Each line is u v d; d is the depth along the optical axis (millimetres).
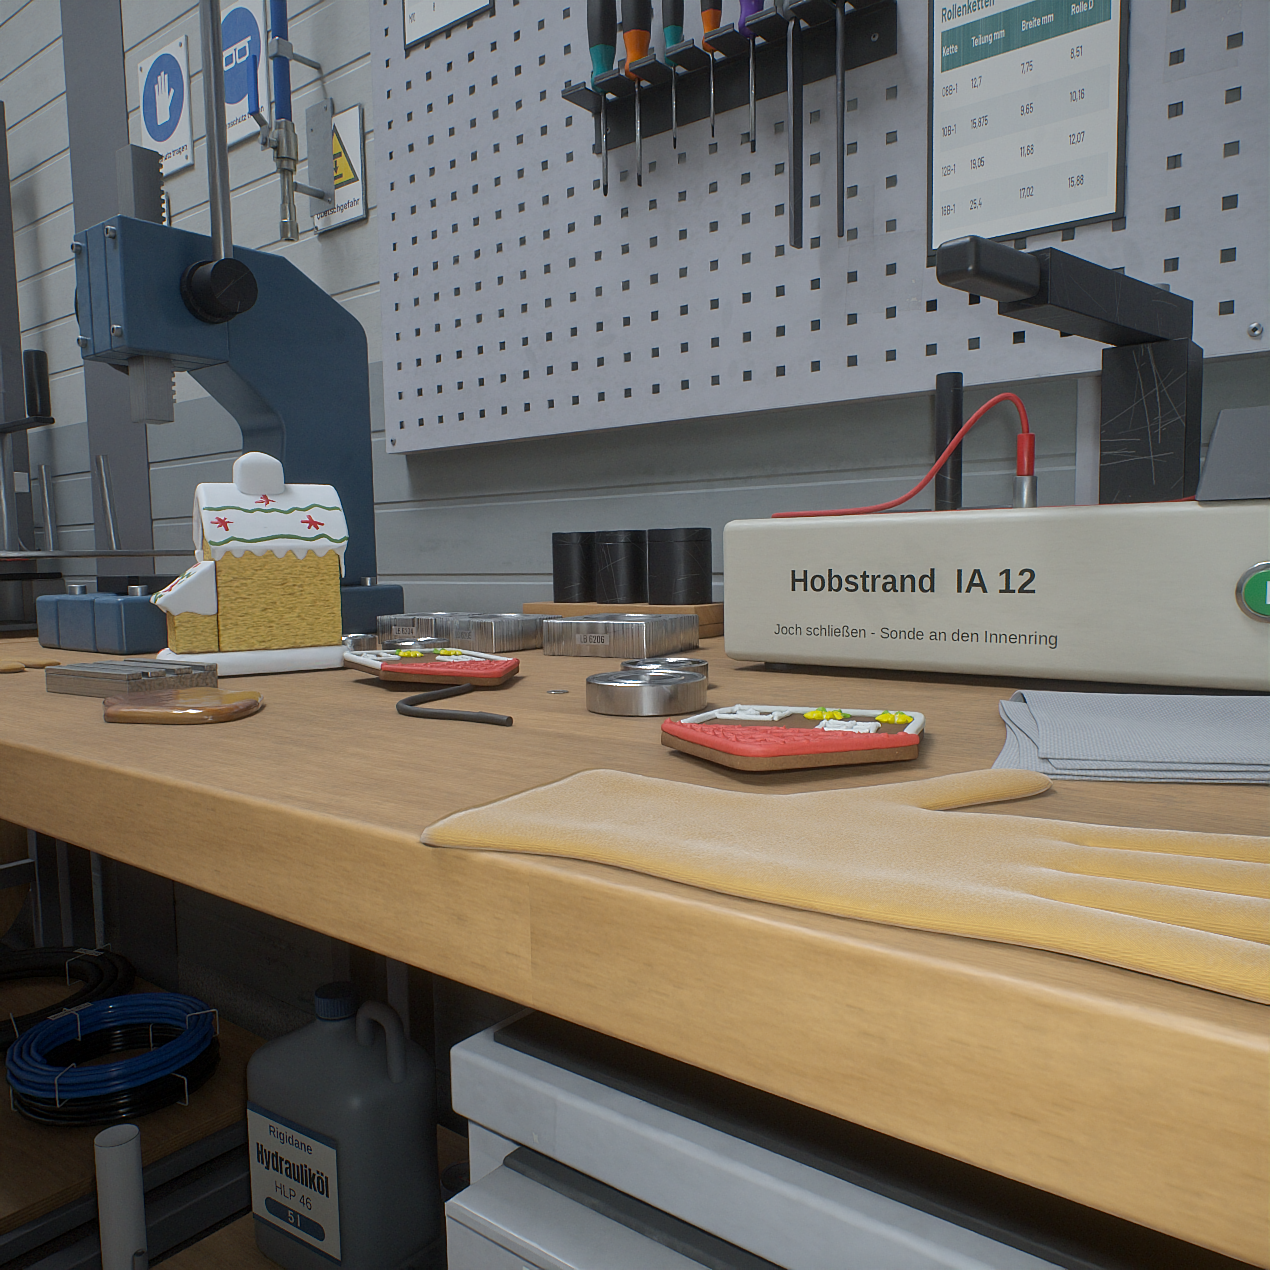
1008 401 904
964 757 391
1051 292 545
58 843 2029
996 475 916
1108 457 667
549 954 265
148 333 929
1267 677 497
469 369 1272
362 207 1413
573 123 1139
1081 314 570
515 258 1209
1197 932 193
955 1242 266
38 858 2068
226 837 359
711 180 1036
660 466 1143
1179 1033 173
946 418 746
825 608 641
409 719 508
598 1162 335
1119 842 259
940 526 591
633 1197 337
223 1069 1505
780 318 1000
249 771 391
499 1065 364
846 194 948
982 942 208
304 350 1061
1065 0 817
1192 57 770
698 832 280
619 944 250
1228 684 509
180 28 1665
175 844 382
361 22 1392
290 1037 1085
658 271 1085
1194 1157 173
